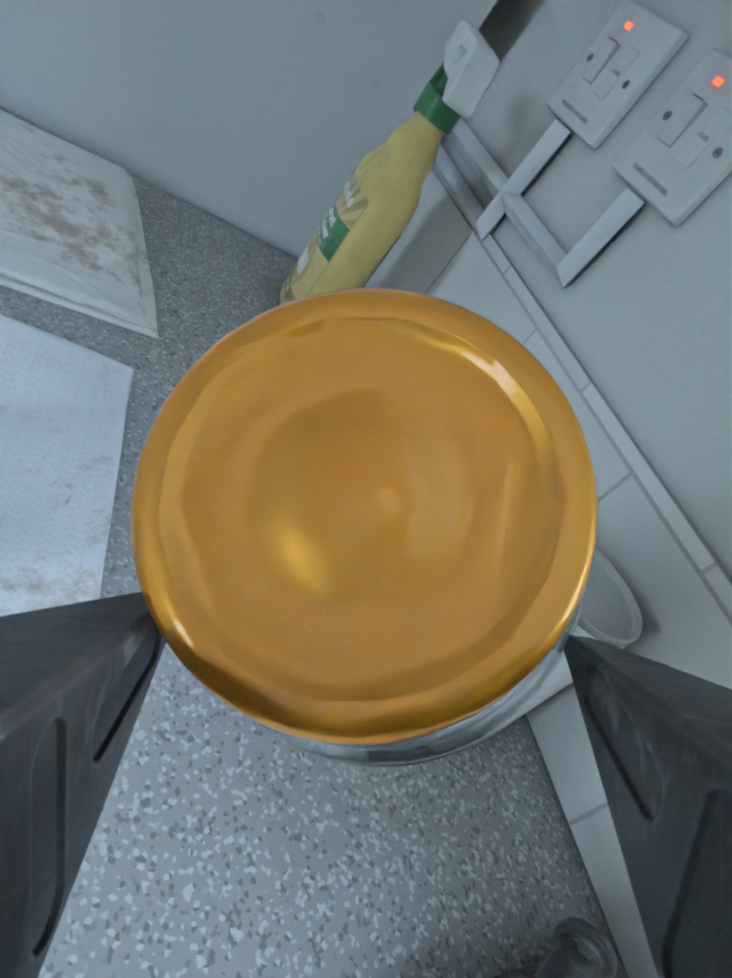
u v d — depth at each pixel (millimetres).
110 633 79
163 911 241
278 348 94
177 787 272
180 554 87
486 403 89
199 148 624
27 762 57
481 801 360
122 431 355
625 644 336
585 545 81
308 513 87
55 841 68
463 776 364
